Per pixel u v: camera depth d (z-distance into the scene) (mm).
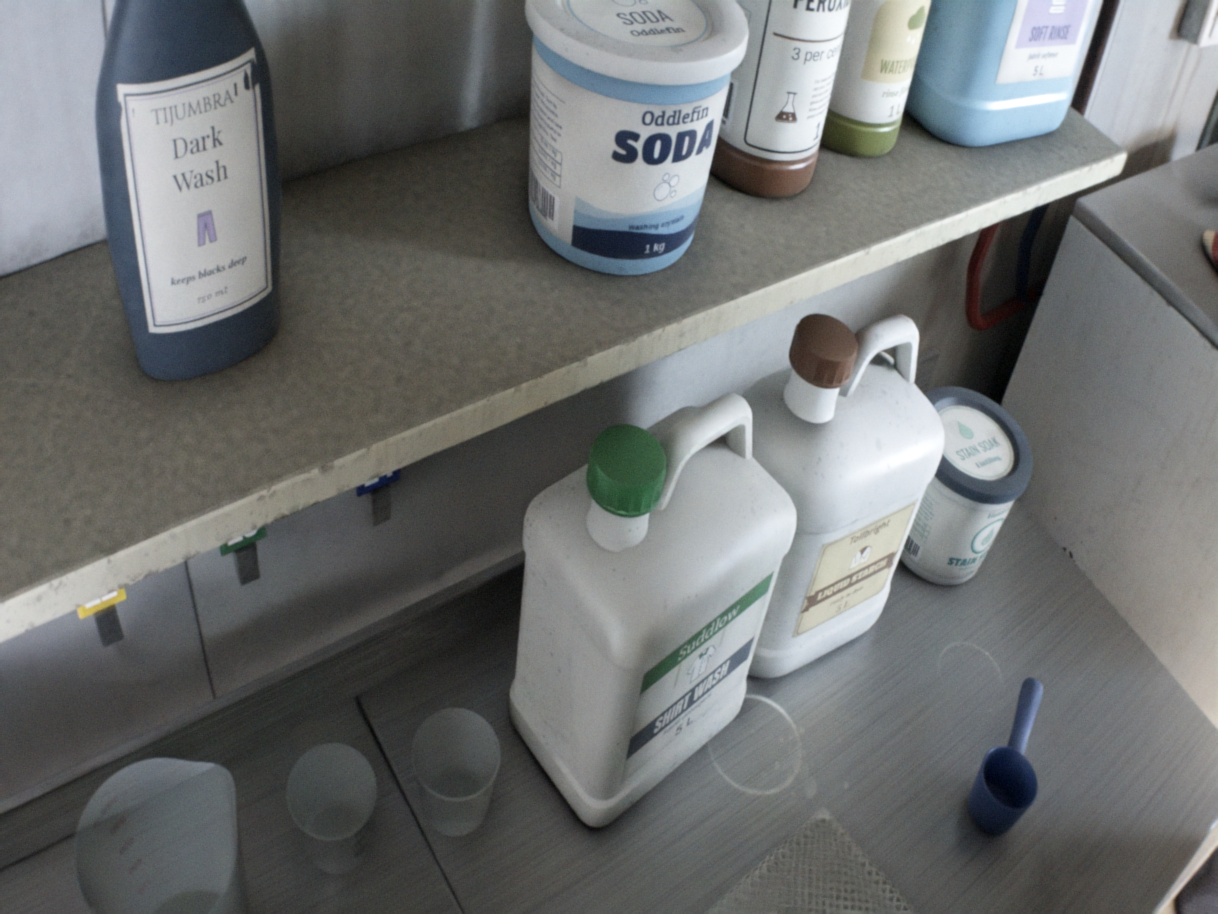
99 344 535
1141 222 1174
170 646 815
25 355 522
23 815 705
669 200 605
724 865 830
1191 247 1161
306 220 629
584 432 1000
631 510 680
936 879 841
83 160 560
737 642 821
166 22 419
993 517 992
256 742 832
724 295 637
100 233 593
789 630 912
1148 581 1219
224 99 452
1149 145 1472
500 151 708
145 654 802
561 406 958
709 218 690
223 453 499
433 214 650
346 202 647
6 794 780
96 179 572
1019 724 902
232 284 507
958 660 997
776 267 664
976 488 963
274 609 870
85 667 767
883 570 940
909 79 754
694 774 881
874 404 843
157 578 769
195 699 867
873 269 715
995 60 770
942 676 982
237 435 508
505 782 852
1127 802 909
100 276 572
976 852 861
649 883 811
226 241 490
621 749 771
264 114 477
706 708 851
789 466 823
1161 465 1165
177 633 813
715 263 657
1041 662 1008
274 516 501
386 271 607
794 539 844
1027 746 940
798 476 818
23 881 718
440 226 642
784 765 898
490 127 727
